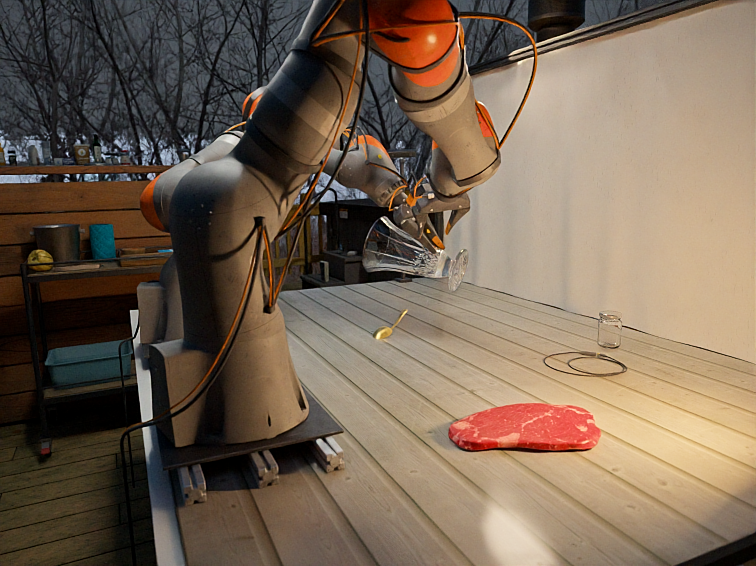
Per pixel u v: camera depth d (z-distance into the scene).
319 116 0.855
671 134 1.491
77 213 2.759
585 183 1.782
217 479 0.870
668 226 1.523
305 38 0.861
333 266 5.501
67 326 2.815
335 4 0.817
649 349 1.469
